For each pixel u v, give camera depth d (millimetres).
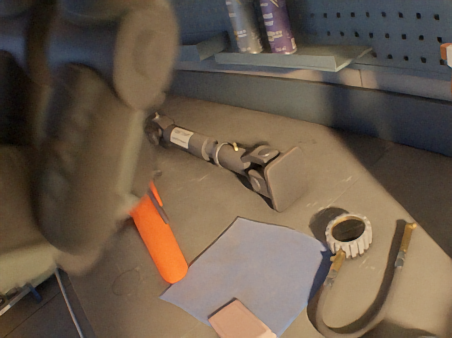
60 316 2031
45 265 54
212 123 1185
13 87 54
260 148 764
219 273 637
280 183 712
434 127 724
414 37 654
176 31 59
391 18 670
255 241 681
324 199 728
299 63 738
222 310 560
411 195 668
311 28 834
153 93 58
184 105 1416
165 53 58
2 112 53
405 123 777
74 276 729
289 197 736
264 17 796
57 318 2020
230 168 837
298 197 753
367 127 865
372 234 618
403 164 750
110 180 52
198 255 690
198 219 784
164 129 1062
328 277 545
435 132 728
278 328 517
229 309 554
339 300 530
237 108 1231
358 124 882
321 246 628
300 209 723
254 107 1169
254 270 623
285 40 808
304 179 753
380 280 538
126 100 51
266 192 727
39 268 53
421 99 723
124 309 617
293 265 609
